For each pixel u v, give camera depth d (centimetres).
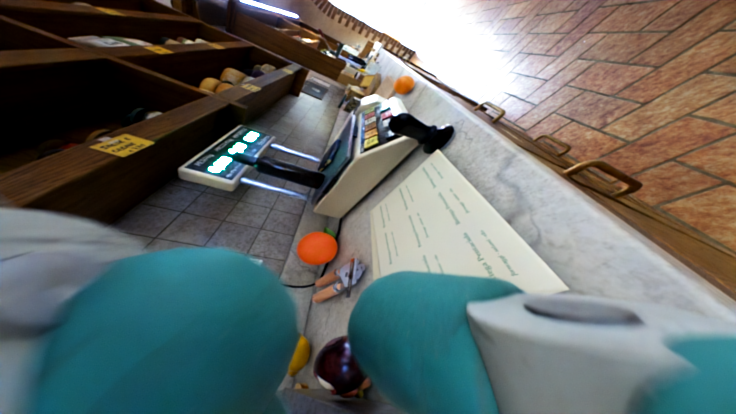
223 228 59.1
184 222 55.9
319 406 20.5
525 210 18.2
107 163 36.4
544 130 116.2
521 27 176.3
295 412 23.7
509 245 16.5
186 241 52.6
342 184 48.4
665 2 94.6
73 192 35.7
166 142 52.3
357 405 19.6
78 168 33.5
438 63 305.2
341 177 46.8
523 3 189.9
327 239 50.0
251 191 73.4
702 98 72.0
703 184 63.9
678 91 77.8
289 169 51.4
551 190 17.2
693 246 25.4
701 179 64.6
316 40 332.7
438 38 360.3
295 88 158.6
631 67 94.3
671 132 74.6
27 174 30.0
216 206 63.4
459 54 257.1
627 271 11.9
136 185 49.8
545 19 155.9
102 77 63.3
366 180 47.1
